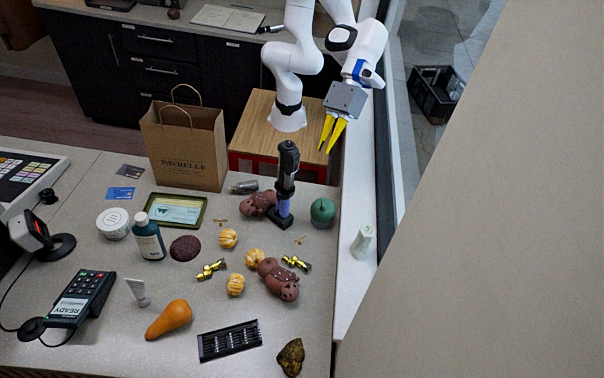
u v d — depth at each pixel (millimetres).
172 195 1219
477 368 268
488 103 314
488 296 267
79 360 867
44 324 850
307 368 910
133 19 2045
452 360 308
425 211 433
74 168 1260
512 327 234
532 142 242
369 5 2010
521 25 280
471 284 295
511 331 235
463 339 295
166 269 1045
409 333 423
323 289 1060
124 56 2229
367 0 1992
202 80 2296
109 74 2335
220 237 1087
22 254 1031
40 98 2837
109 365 866
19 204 1071
